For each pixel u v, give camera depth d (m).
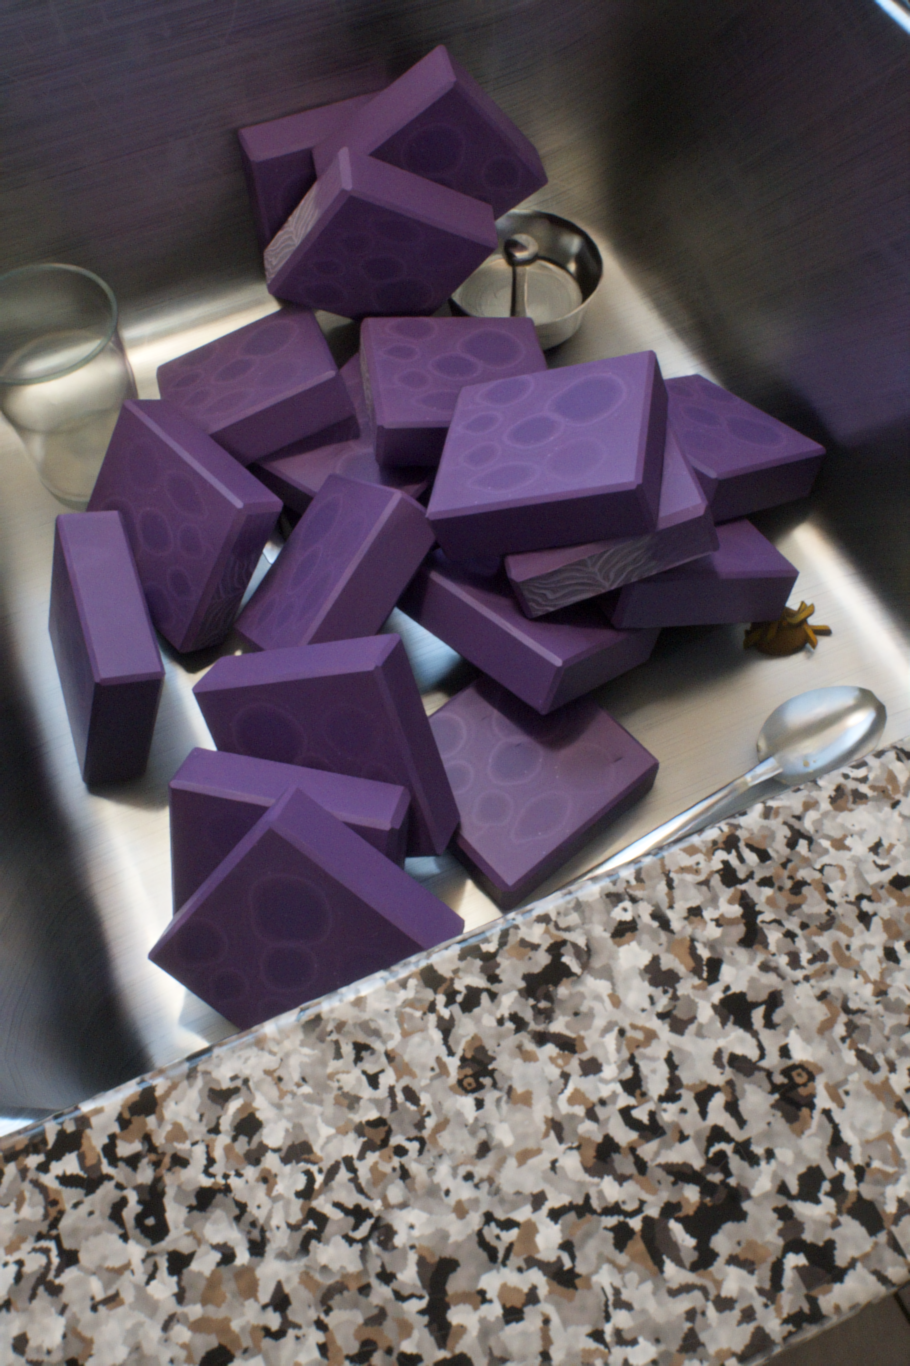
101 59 0.474
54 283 0.547
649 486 0.403
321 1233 0.183
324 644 0.414
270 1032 0.199
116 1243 0.183
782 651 0.494
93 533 0.443
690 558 0.425
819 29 0.422
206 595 0.473
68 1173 0.188
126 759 0.459
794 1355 0.947
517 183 0.532
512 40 0.542
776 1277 0.179
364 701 0.394
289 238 0.518
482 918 0.445
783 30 0.440
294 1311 0.178
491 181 0.527
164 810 0.469
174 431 0.476
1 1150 0.191
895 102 0.400
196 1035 0.425
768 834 0.213
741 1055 0.195
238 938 0.384
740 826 0.214
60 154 0.499
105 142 0.503
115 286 0.562
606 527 0.408
